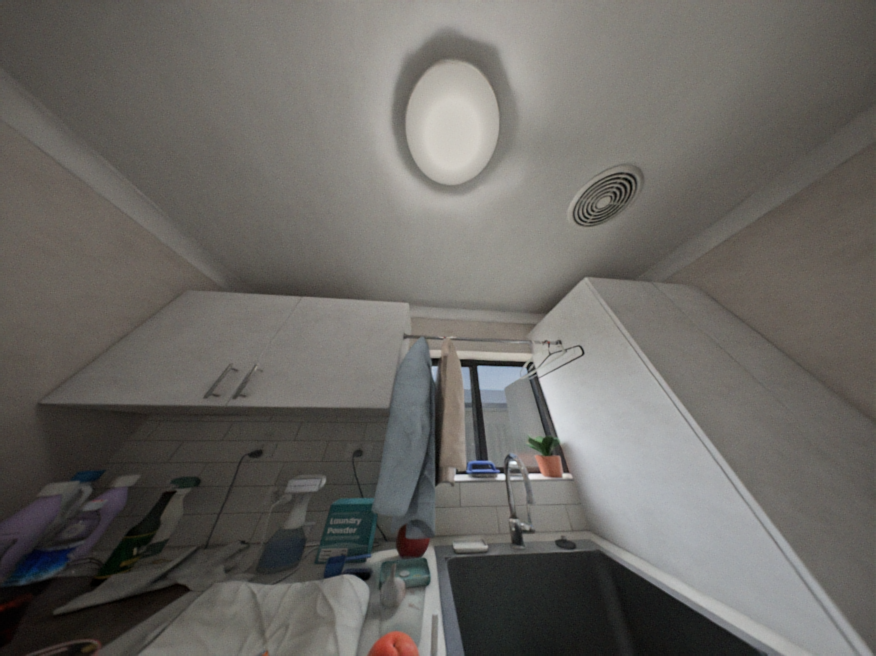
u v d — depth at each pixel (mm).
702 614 426
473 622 554
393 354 906
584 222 909
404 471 449
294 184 776
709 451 502
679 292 941
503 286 1291
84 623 401
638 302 856
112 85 559
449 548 682
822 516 421
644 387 659
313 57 518
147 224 874
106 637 373
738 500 449
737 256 880
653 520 607
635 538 653
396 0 450
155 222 888
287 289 1320
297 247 1031
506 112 604
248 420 960
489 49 507
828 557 379
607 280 948
